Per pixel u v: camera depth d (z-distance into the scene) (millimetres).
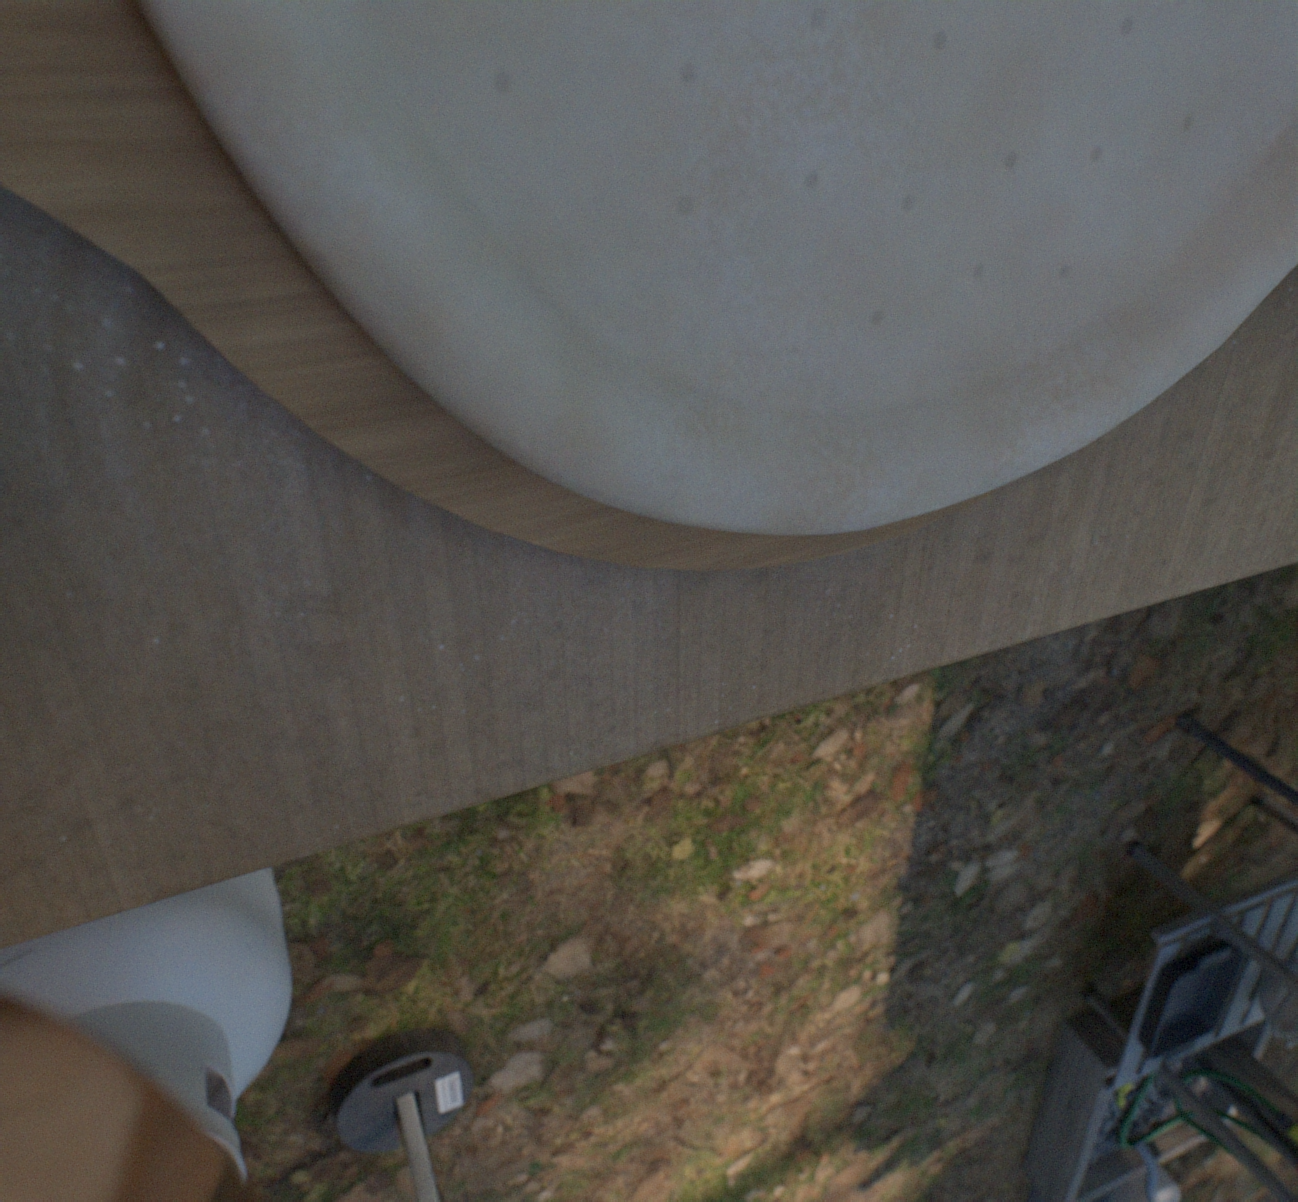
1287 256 237
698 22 170
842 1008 2012
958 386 227
